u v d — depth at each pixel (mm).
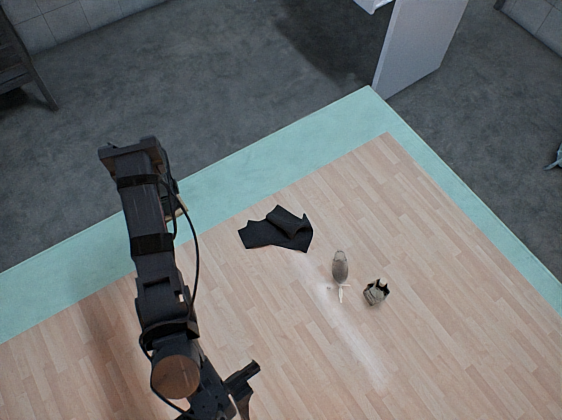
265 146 1202
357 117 1251
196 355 578
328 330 972
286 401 905
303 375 928
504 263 1047
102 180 2032
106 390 912
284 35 2481
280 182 1149
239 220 1097
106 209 1962
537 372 932
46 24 2319
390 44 1877
